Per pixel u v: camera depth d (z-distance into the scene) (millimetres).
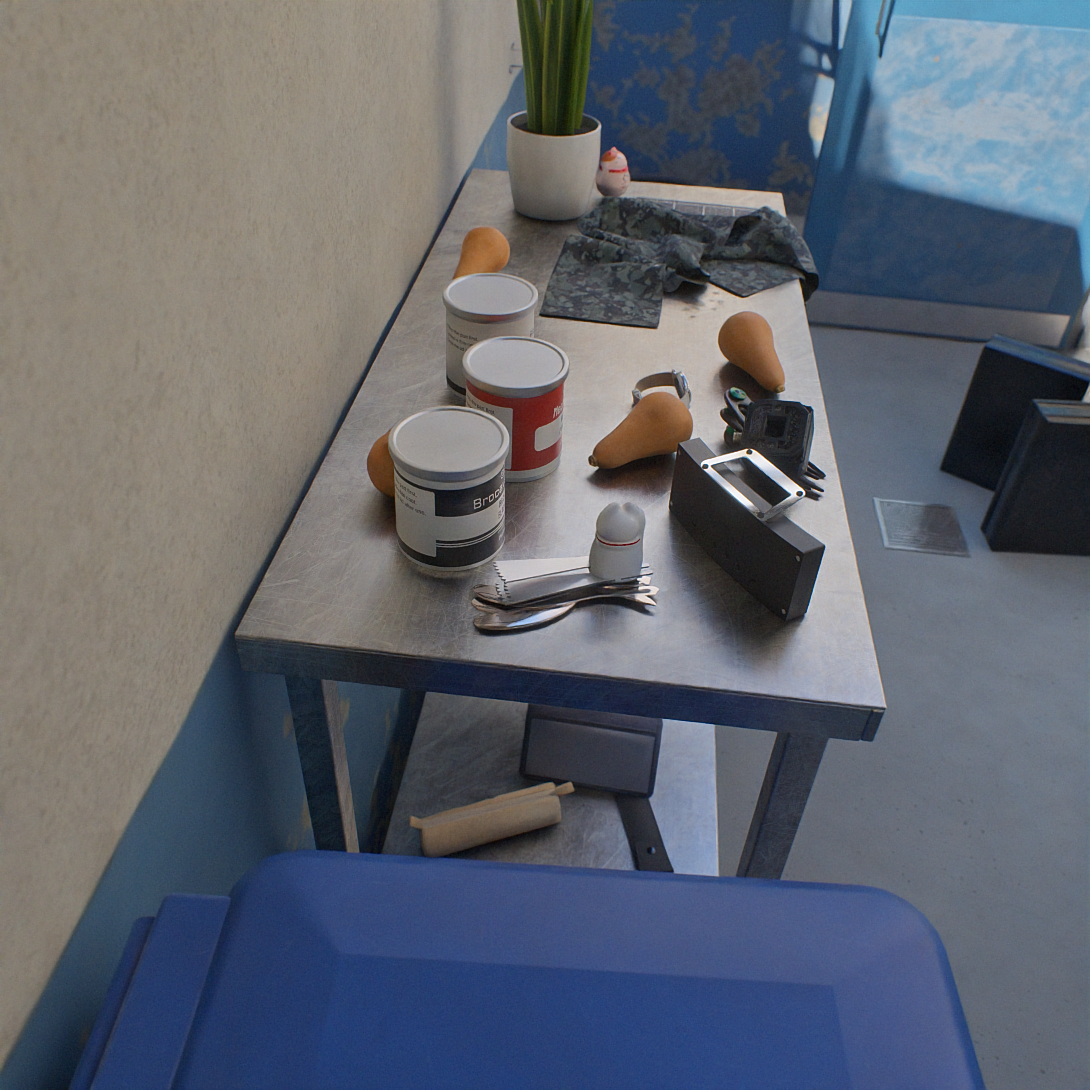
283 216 888
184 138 683
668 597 899
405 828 1464
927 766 1846
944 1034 585
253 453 876
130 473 657
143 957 618
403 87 1266
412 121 1333
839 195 2966
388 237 1270
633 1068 552
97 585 629
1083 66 2660
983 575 2285
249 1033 566
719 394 1185
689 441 954
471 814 1423
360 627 853
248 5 766
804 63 3659
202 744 828
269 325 882
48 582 573
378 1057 552
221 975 598
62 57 534
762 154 3878
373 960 595
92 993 679
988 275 3046
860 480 2564
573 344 1268
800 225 3927
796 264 1465
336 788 983
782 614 878
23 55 501
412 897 636
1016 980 1529
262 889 640
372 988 582
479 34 1761
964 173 2873
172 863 792
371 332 1235
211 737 846
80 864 645
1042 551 2352
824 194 2971
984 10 2616
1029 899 1638
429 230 1514
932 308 3138
